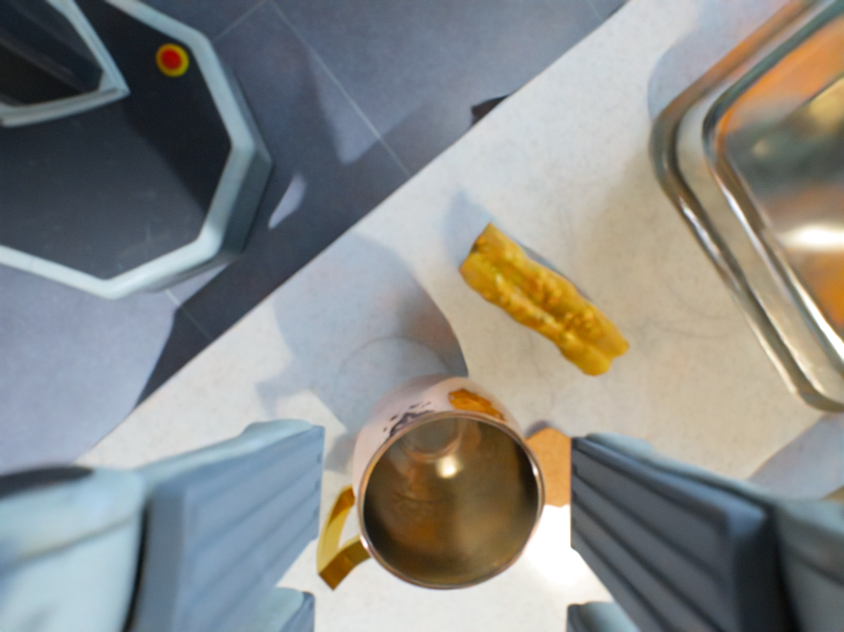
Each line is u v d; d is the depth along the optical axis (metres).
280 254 1.066
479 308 0.298
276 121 1.030
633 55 0.289
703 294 0.315
